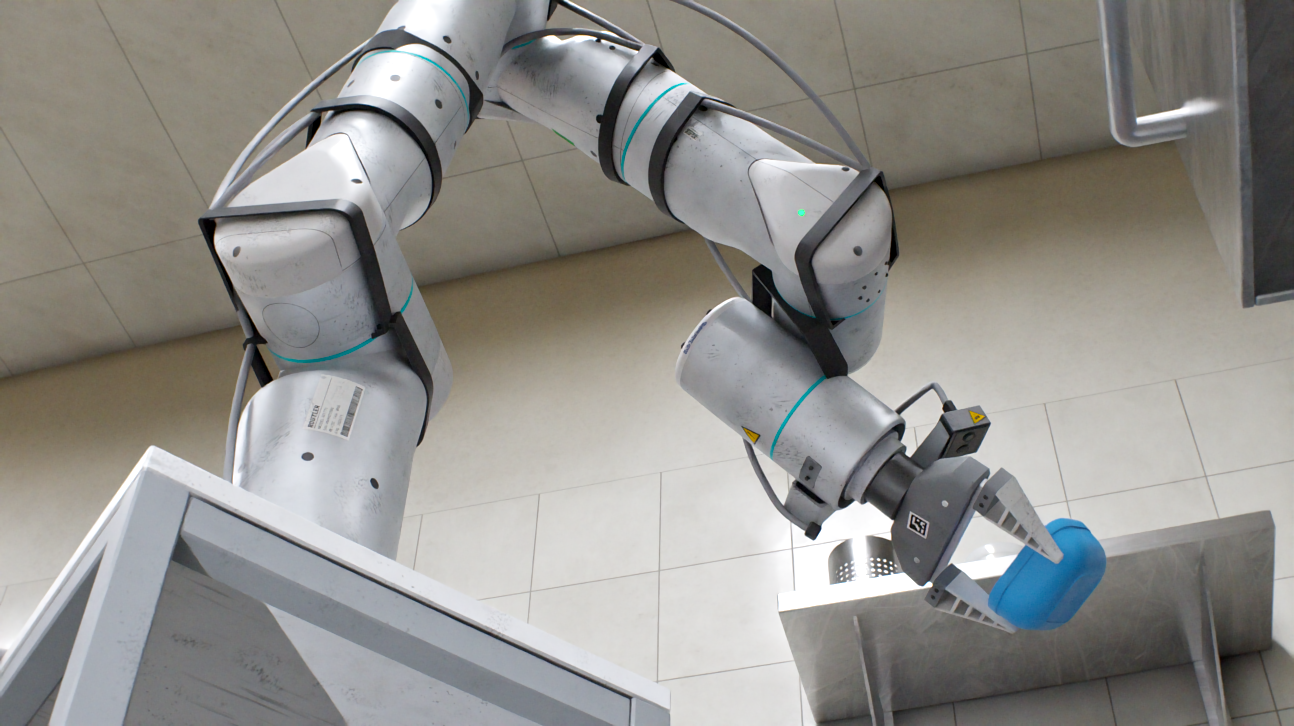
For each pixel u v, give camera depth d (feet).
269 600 2.485
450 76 4.092
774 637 7.138
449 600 2.638
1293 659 6.307
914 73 8.709
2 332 10.124
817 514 4.442
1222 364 7.576
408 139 3.879
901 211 9.084
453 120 4.066
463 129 4.157
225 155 9.148
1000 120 8.909
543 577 7.781
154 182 9.285
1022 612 4.158
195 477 2.451
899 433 4.495
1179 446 7.286
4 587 8.828
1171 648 6.356
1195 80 4.200
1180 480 7.141
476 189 9.306
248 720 2.858
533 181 9.261
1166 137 4.520
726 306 4.510
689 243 9.396
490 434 8.646
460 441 8.671
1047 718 6.446
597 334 9.016
